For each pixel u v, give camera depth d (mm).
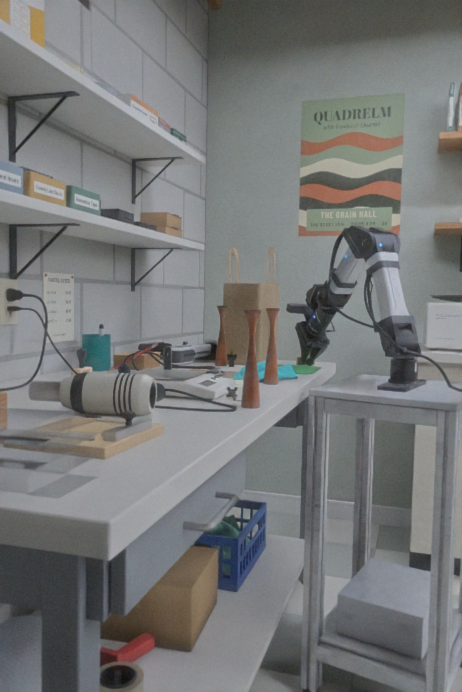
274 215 2741
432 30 2502
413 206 2567
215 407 1182
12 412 1093
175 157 2056
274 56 2695
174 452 831
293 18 2660
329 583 2123
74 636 626
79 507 608
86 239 1843
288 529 2612
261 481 2843
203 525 775
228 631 1506
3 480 692
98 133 1785
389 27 2549
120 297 2067
